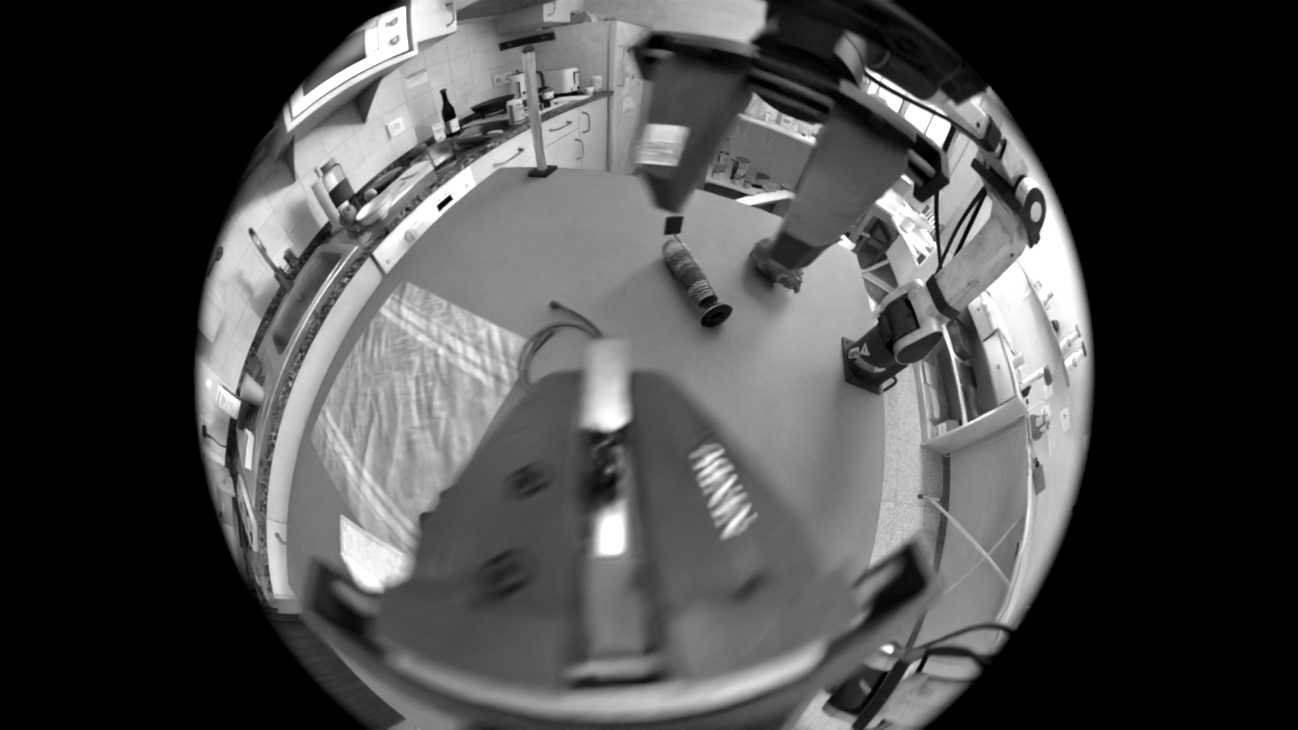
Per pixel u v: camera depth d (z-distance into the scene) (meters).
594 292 0.413
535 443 0.063
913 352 0.260
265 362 0.245
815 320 0.425
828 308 0.442
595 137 1.275
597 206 0.517
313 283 0.433
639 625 0.231
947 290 0.189
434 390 0.329
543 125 0.840
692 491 0.055
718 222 0.518
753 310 0.420
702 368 0.370
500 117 0.801
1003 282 0.652
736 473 0.059
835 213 0.058
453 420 0.314
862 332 0.427
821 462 0.322
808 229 0.061
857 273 0.506
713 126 0.068
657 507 0.051
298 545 0.149
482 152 0.616
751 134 1.603
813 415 0.351
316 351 0.347
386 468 0.272
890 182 0.051
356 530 0.218
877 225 1.661
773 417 0.346
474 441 0.306
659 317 0.400
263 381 0.217
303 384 0.314
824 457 0.325
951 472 1.037
